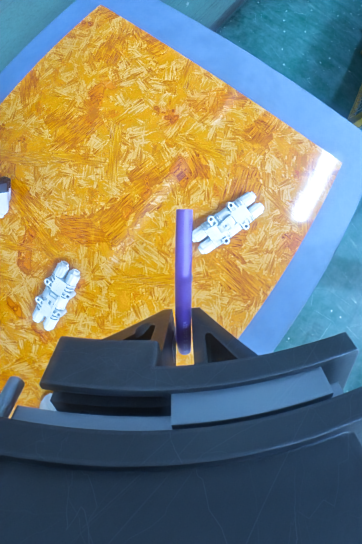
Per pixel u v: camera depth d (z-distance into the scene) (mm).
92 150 383
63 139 384
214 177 389
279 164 406
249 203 362
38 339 260
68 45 449
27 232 322
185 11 1155
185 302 86
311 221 376
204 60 465
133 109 415
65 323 278
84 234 335
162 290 319
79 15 480
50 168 364
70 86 419
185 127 413
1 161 355
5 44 454
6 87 407
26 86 409
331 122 446
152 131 405
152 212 360
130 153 389
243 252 351
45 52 442
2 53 459
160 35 477
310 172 406
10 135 373
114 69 439
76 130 392
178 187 378
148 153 392
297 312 322
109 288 310
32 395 219
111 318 293
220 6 1499
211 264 340
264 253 353
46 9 505
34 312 265
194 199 374
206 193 379
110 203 357
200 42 479
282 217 375
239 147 410
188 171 388
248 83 457
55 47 445
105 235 339
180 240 93
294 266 350
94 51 449
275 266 346
